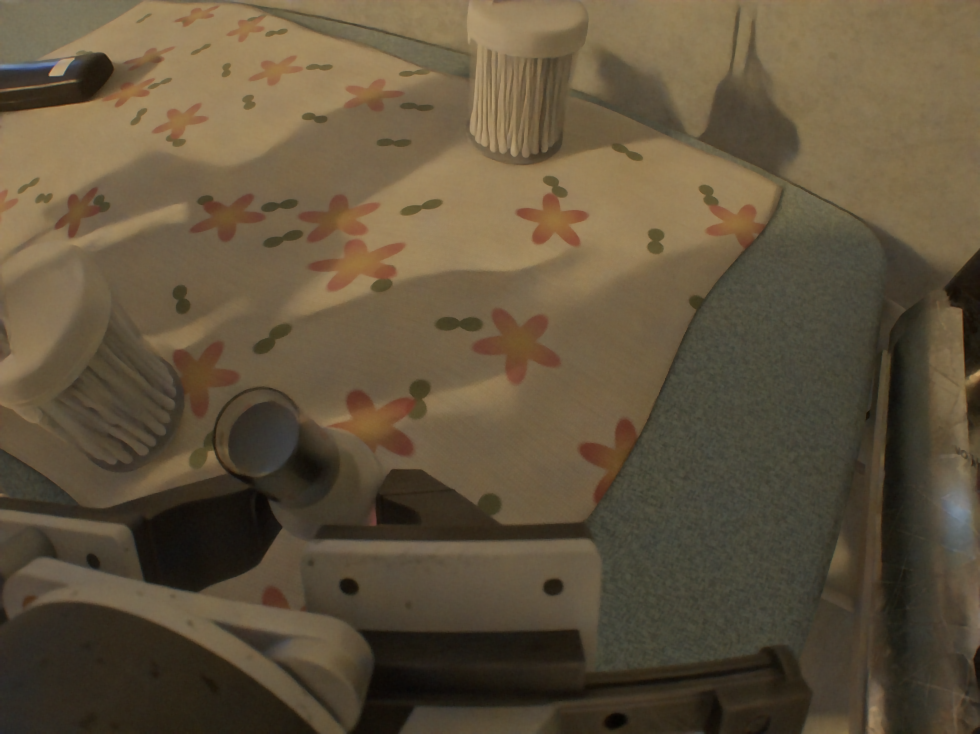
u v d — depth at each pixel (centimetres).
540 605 8.0
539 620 8.1
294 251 27.3
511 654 7.6
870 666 19.0
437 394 23.7
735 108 38.5
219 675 5.1
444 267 27.0
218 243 27.5
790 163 39.3
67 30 41.2
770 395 24.4
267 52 36.8
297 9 50.9
